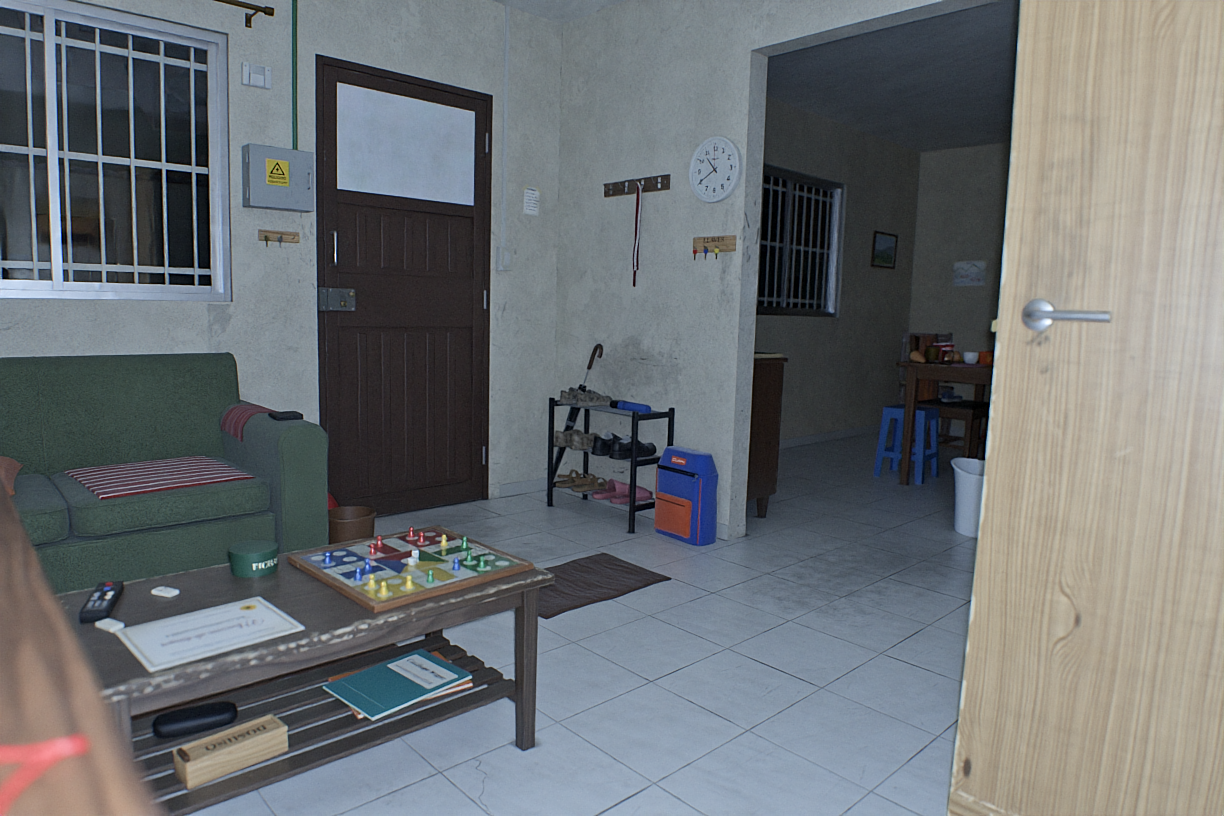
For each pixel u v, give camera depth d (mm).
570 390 3856
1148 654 1138
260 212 3113
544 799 1576
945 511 4060
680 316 3561
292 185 3097
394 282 3557
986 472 1291
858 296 6368
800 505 4115
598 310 3969
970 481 3541
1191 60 1045
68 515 2119
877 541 3485
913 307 6996
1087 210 1155
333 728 1561
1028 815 1276
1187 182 1062
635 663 2213
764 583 2904
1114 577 1165
